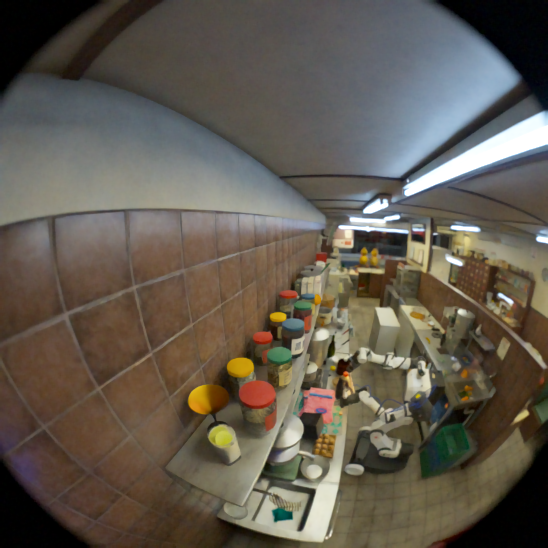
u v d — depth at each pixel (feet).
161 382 1.315
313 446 3.408
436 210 6.238
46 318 0.537
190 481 1.031
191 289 1.686
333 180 3.977
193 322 1.737
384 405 6.815
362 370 9.464
